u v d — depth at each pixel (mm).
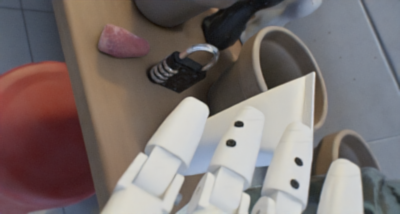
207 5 262
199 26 371
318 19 400
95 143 244
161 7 288
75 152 568
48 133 549
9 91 528
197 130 88
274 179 93
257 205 92
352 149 341
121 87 270
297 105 175
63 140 562
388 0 337
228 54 390
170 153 81
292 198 90
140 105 277
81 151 575
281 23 381
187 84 294
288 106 177
